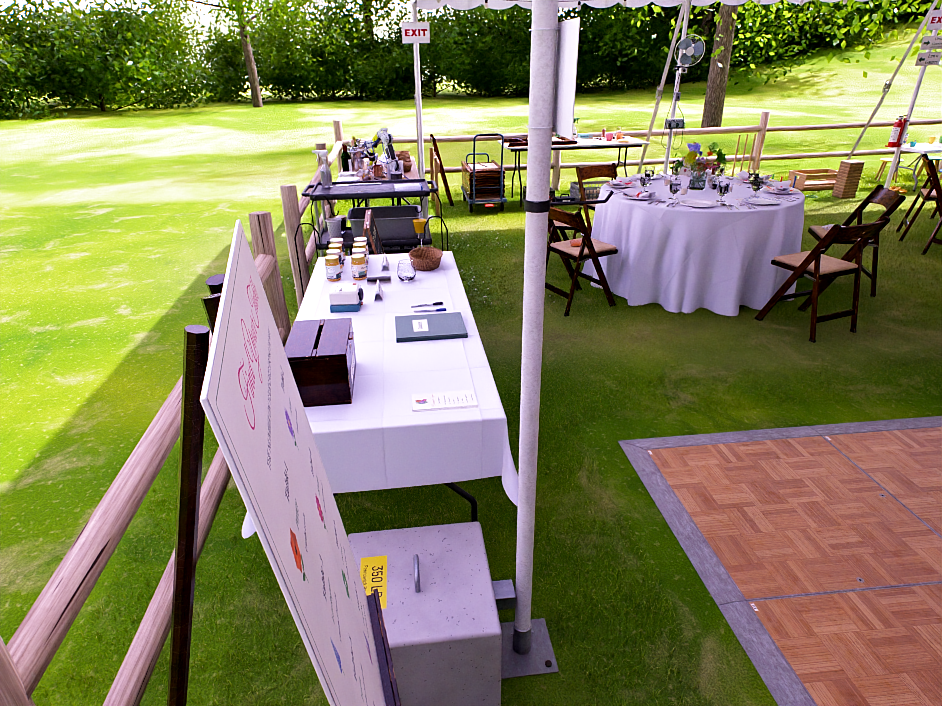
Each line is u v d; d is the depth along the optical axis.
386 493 2.675
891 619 2.047
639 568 2.265
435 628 1.617
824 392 3.424
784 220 4.289
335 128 8.094
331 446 1.822
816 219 6.969
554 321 4.405
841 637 1.985
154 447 1.687
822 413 3.226
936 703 1.791
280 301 3.446
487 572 1.790
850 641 1.972
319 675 0.612
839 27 32.009
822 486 2.667
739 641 1.983
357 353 2.275
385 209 4.659
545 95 1.205
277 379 0.876
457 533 1.937
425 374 2.114
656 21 31.785
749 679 1.866
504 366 3.768
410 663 1.611
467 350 2.284
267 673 1.884
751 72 26.919
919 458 2.845
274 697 1.833
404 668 1.617
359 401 1.952
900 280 5.031
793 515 2.502
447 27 28.092
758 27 26.765
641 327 4.283
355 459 1.854
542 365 3.773
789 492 2.632
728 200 4.485
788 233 4.439
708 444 2.962
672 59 30.191
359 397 1.975
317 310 2.676
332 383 1.897
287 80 29.159
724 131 8.743
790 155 9.028
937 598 2.125
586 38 30.484
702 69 31.524
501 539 2.397
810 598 2.124
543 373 3.670
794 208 4.354
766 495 2.615
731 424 3.139
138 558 2.349
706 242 4.287
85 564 1.318
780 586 2.171
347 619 0.924
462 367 2.158
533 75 1.197
